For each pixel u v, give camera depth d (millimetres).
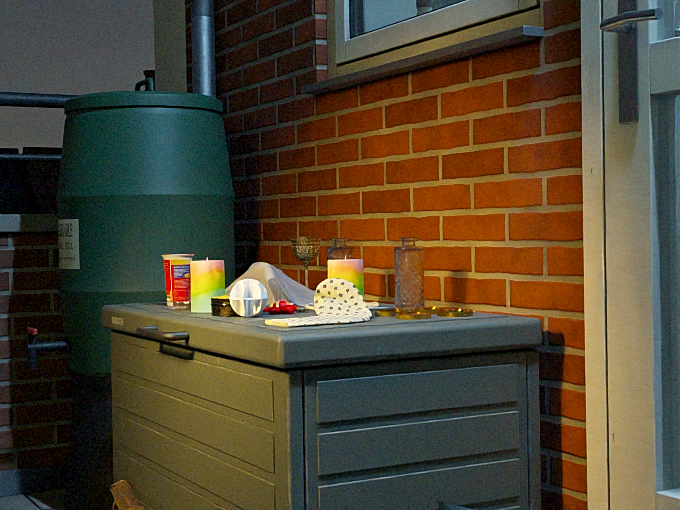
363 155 2567
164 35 3719
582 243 1911
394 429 1798
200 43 3251
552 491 2001
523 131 2046
